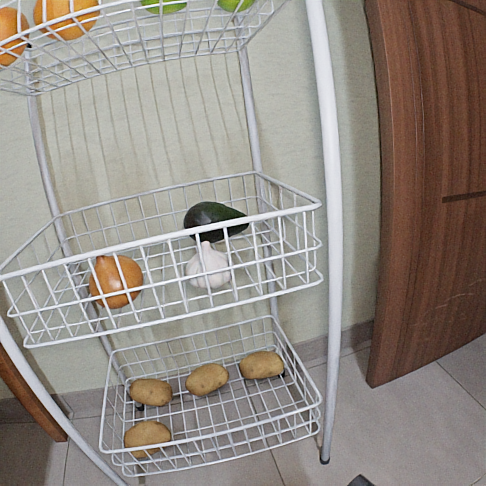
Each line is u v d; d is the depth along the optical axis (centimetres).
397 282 53.4
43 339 57.4
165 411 67.6
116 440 58.9
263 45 47.4
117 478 37.8
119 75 43.2
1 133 39.8
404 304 56.3
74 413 65.9
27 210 47.0
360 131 59.0
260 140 54.7
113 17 38.1
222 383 56.8
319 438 56.7
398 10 33.3
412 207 47.7
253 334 66.8
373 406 61.8
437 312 60.6
